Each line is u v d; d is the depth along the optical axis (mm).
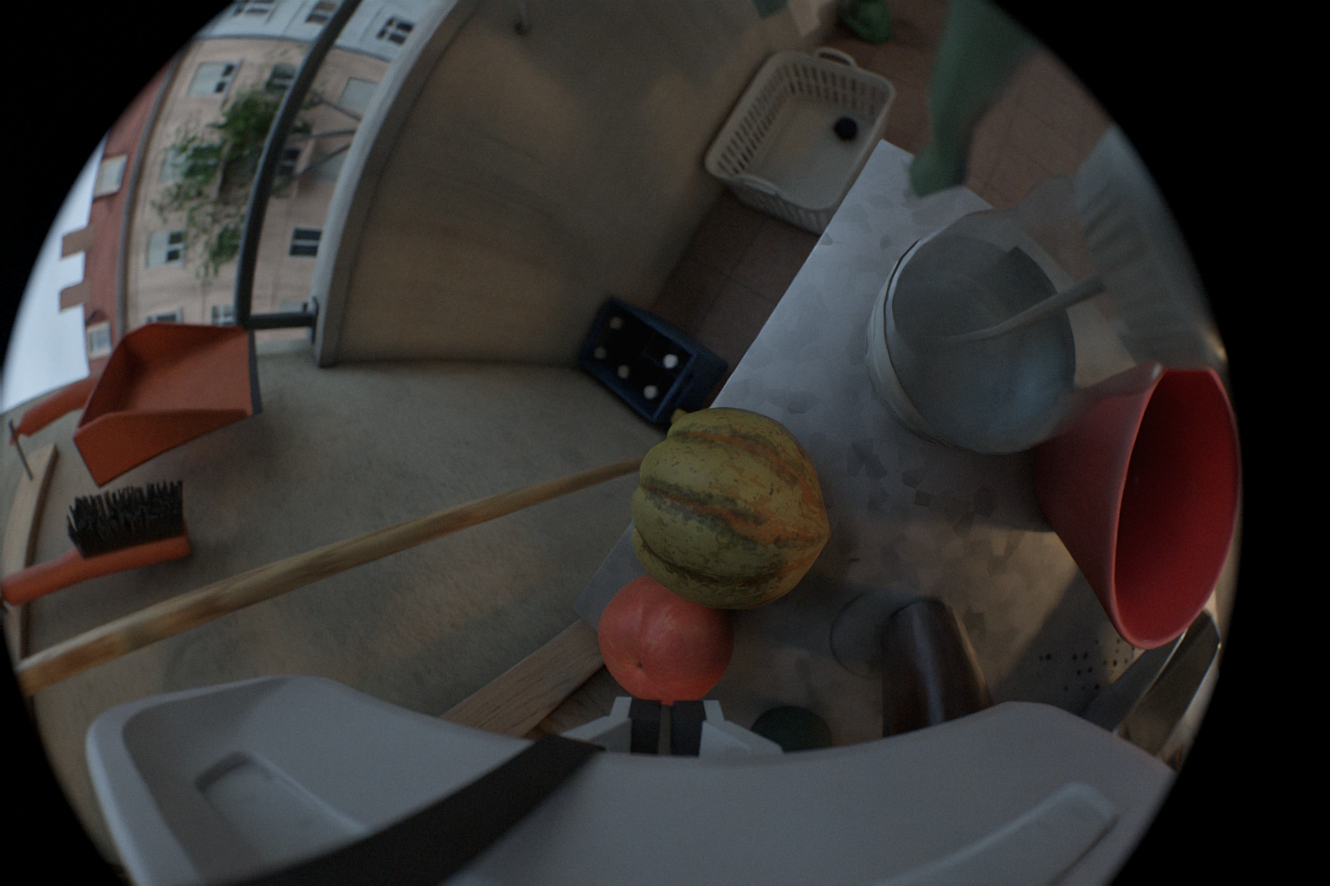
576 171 529
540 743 59
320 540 273
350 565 224
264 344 410
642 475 149
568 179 534
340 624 233
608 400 915
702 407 1069
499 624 317
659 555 147
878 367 111
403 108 240
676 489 132
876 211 120
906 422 117
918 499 149
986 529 127
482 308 644
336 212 338
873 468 161
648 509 141
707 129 600
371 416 435
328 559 209
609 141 507
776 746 68
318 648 208
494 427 565
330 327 416
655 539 141
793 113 610
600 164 545
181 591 150
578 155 499
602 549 470
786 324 168
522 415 640
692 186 747
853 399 159
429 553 334
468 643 287
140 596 115
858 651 182
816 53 346
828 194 672
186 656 126
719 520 125
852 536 174
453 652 273
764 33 355
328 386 429
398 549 260
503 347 764
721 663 180
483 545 379
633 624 188
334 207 345
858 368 153
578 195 580
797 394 175
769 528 123
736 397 195
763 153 715
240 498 241
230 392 226
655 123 519
